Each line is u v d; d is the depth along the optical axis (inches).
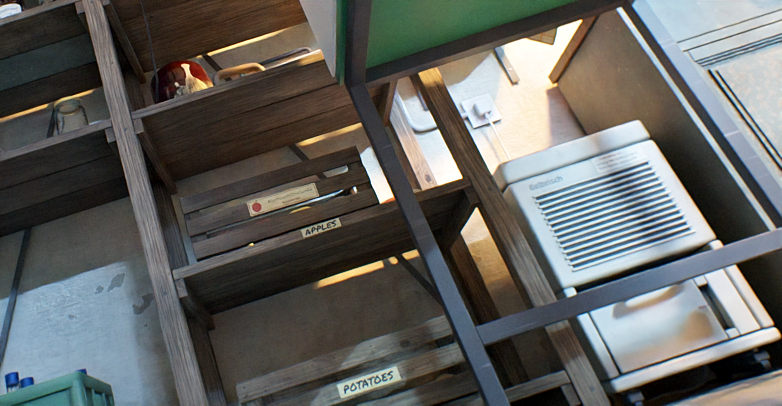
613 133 60.10
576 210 57.58
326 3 52.84
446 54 58.15
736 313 52.79
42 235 77.69
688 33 60.49
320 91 68.44
